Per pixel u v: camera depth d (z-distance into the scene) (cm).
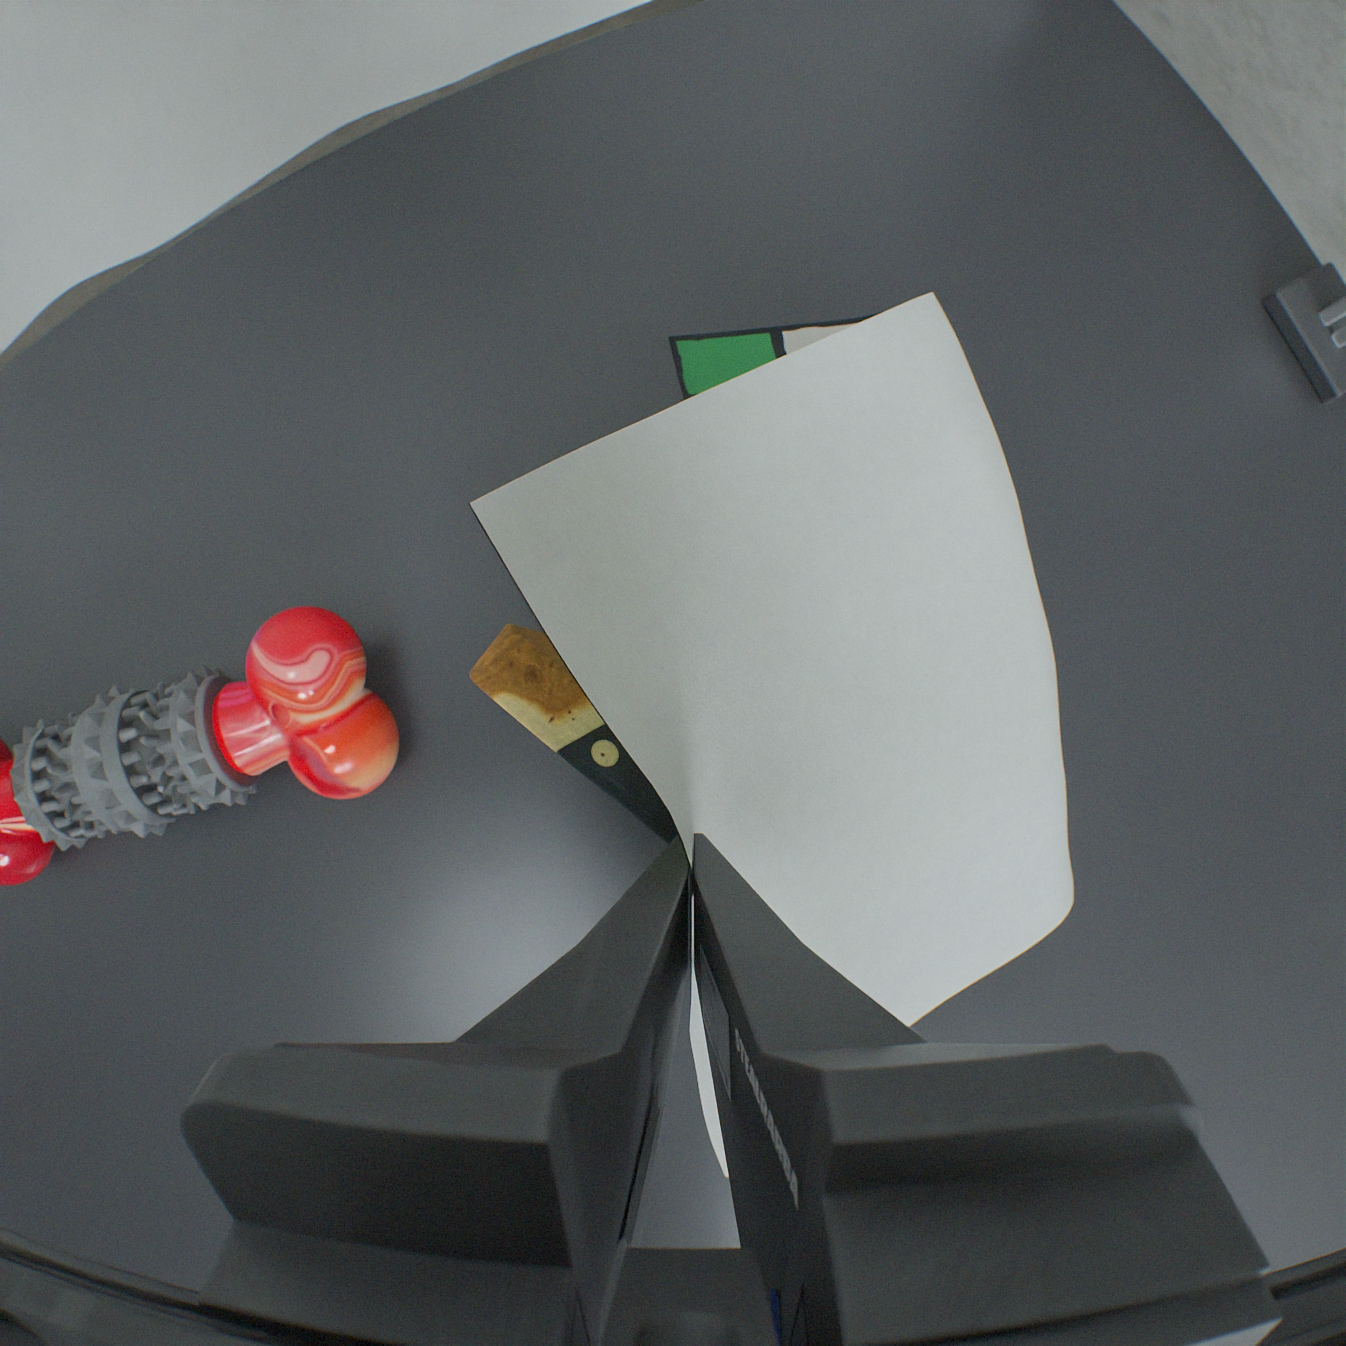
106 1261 22.7
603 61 28.4
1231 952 26.2
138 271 26.6
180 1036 24.0
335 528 26.0
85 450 25.8
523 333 27.0
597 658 10.4
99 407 26.0
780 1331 5.8
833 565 16.9
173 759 20.9
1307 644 27.6
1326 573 28.0
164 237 26.5
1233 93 31.6
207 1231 23.2
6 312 24.7
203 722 20.7
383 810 25.2
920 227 28.3
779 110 28.6
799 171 28.3
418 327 26.9
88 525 25.5
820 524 16.9
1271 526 28.0
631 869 25.5
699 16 28.9
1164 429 28.1
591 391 26.9
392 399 26.5
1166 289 28.8
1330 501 28.3
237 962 24.4
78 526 25.5
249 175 26.6
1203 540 27.7
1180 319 28.7
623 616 11.6
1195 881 26.4
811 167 28.3
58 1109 23.3
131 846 24.6
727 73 28.6
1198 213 29.4
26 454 25.6
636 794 13.1
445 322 26.9
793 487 16.6
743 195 28.0
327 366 26.6
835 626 16.5
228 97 22.6
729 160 28.2
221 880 24.7
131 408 26.0
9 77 16.2
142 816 21.0
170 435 26.0
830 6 29.4
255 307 26.6
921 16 29.6
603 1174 6.1
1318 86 27.0
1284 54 27.5
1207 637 27.3
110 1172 23.2
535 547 10.0
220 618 25.5
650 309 27.3
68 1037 23.7
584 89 28.2
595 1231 5.8
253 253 26.9
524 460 26.6
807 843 14.4
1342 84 25.8
